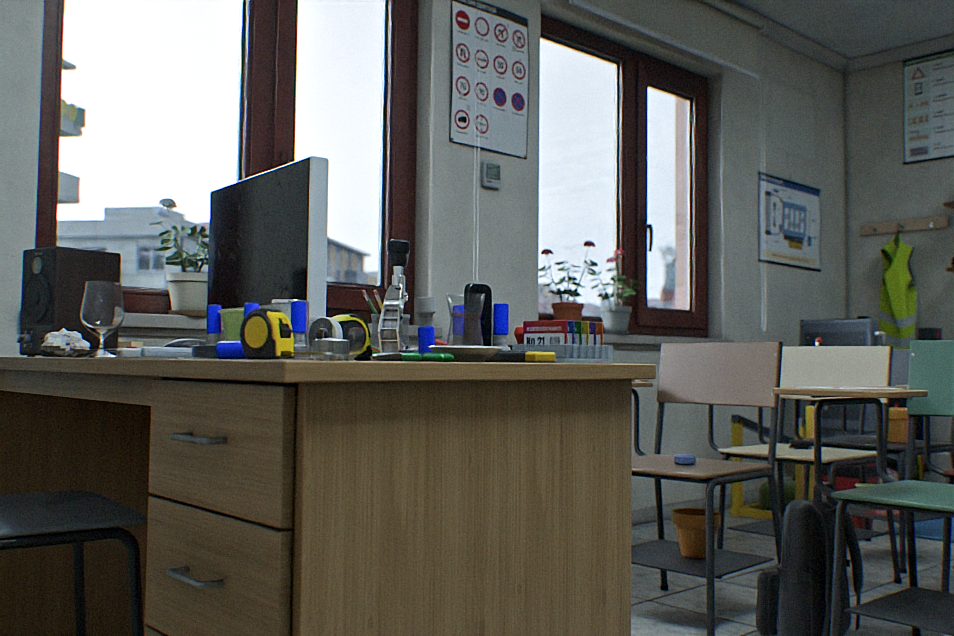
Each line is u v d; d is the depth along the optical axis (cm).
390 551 115.7
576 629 139.0
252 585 111.5
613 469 146.1
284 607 107.5
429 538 120.1
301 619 106.7
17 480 210.1
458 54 358.0
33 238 250.6
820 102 561.2
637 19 407.5
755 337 501.8
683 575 324.2
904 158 553.3
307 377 105.9
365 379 111.5
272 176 209.4
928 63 545.3
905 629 260.7
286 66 314.4
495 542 128.1
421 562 119.0
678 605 284.0
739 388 282.1
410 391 118.7
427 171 349.8
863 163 572.3
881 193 563.2
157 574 131.5
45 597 213.4
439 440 121.7
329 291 323.4
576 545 139.6
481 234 364.5
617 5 398.1
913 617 209.2
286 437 108.4
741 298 493.4
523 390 132.8
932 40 538.7
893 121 559.6
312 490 108.2
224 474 118.0
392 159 345.2
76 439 219.2
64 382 174.6
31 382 189.2
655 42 447.6
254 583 111.2
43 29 262.5
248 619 111.9
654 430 437.4
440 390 122.1
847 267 577.0
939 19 508.5
